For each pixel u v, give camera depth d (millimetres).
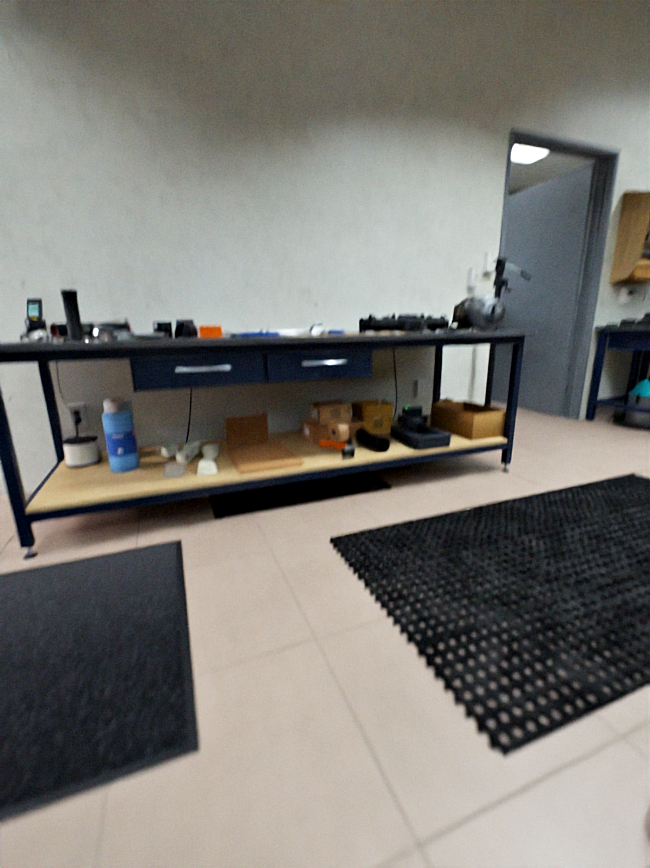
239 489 1757
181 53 1938
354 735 839
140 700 920
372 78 2277
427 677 974
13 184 1831
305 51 2125
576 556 1465
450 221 2664
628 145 3048
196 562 1475
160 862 644
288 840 668
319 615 1191
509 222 3957
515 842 661
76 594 1296
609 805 709
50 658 1043
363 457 1994
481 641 1078
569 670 971
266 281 2332
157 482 1713
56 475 1820
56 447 2062
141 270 2093
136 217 2030
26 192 1854
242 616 1193
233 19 1980
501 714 878
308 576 1379
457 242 2720
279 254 2322
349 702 913
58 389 2085
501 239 2826
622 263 3205
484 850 651
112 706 907
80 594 1295
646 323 3166
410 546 1531
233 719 878
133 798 733
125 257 2054
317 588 1315
